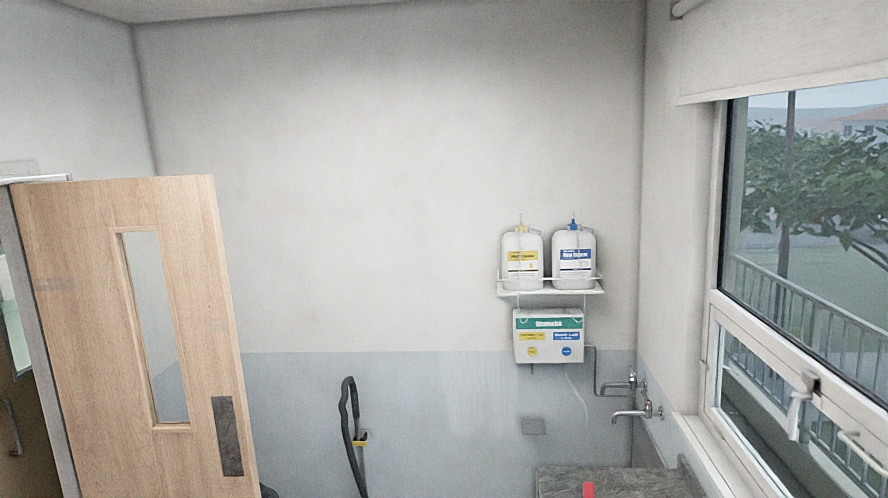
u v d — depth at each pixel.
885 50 0.753
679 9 1.494
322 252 2.429
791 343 1.219
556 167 2.233
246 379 2.621
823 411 1.080
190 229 1.682
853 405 0.984
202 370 1.792
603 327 2.369
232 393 1.804
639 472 1.805
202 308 1.741
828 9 0.877
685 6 1.450
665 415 1.980
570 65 2.137
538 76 2.159
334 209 2.377
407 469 2.641
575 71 2.140
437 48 2.176
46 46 1.857
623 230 2.263
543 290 2.209
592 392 2.445
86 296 1.760
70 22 1.966
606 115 2.166
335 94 2.262
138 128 2.316
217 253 1.694
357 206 2.363
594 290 2.172
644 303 2.218
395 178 2.316
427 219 2.342
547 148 2.220
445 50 2.175
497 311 2.405
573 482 1.772
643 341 2.254
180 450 1.869
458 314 2.428
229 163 2.380
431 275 2.399
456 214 2.324
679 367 1.804
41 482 2.385
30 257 1.742
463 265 2.373
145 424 1.855
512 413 2.511
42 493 2.389
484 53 2.161
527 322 2.284
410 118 2.251
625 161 2.199
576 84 2.151
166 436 1.860
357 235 2.393
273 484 2.744
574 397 2.460
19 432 2.285
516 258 2.185
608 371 2.414
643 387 2.238
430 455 2.609
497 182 2.274
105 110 2.125
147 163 2.368
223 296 1.726
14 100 1.727
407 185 2.318
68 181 1.678
